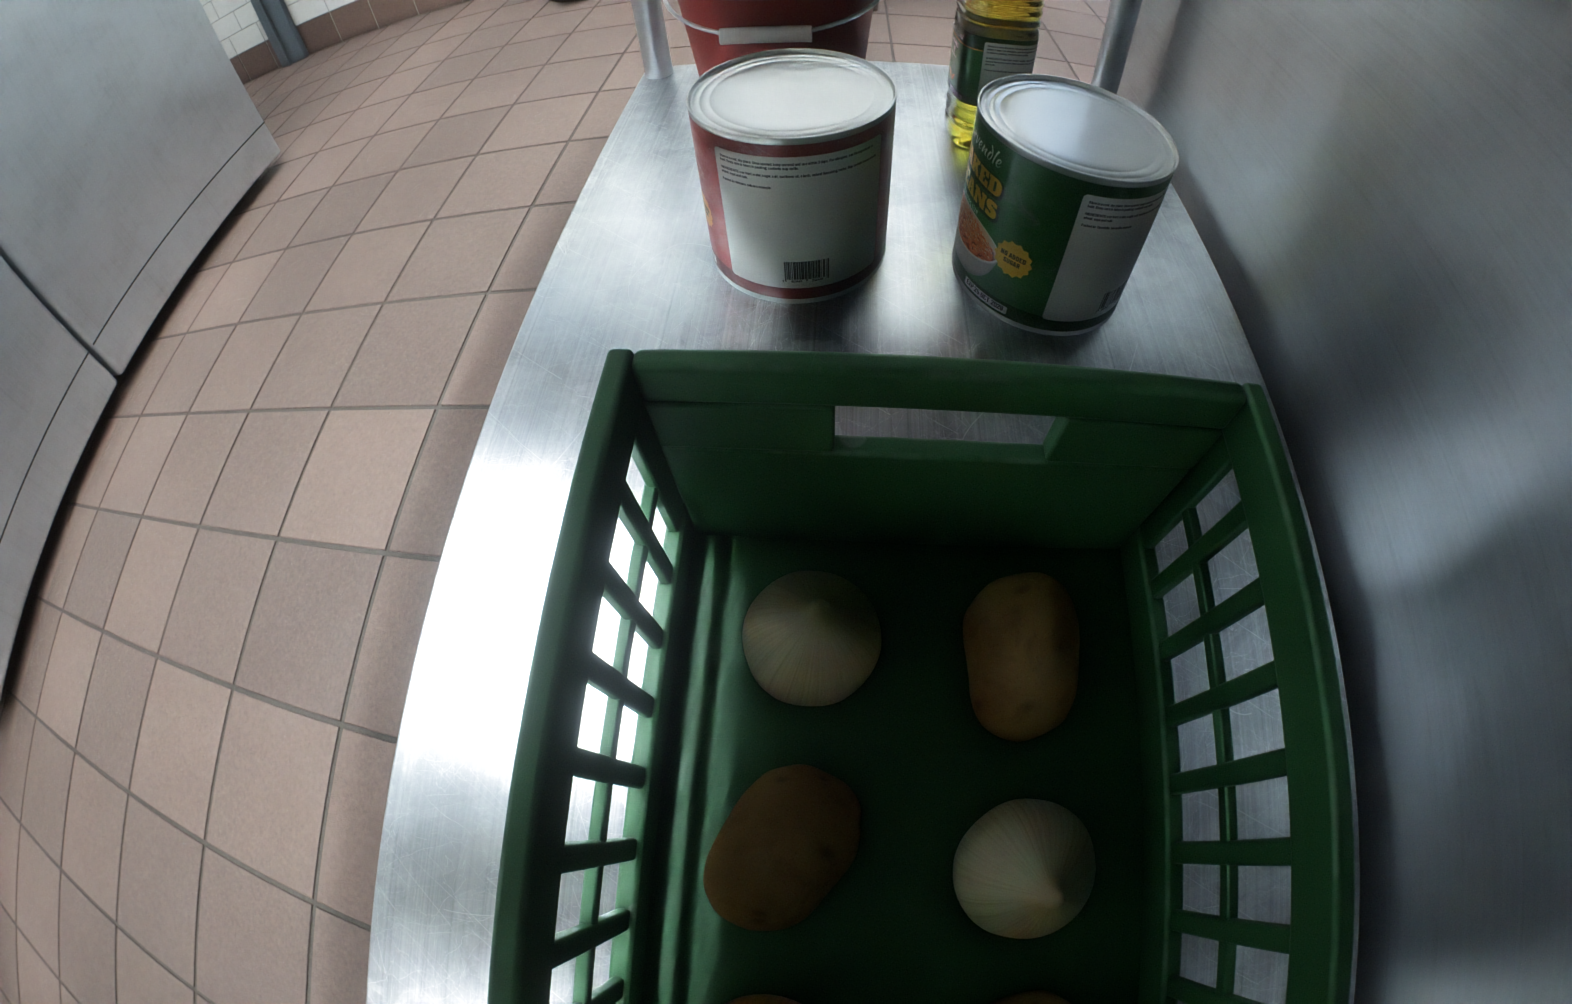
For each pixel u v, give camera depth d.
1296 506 0.210
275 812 0.483
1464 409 0.241
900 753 0.328
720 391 0.268
